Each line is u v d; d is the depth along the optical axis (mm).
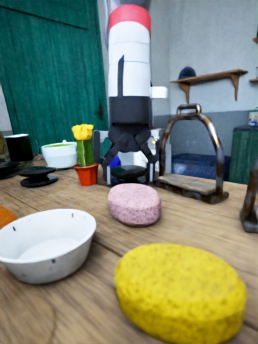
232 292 125
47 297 181
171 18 2686
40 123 1812
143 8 360
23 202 403
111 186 451
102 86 2184
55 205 374
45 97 1799
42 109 1801
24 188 483
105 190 429
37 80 1727
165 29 2694
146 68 357
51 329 153
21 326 157
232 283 131
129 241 252
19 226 240
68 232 259
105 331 148
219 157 315
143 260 158
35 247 247
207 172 2490
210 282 133
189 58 2681
